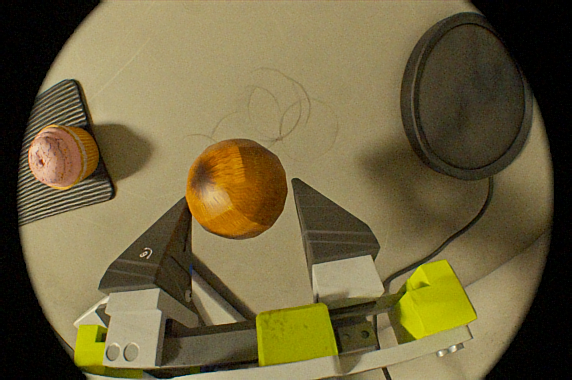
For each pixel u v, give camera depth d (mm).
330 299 78
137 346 75
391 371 280
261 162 110
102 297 281
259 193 106
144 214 249
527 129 230
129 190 239
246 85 217
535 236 311
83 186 229
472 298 308
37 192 225
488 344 242
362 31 208
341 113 232
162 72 206
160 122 221
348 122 235
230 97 219
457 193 272
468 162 243
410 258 296
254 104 223
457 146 236
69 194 230
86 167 202
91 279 271
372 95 228
